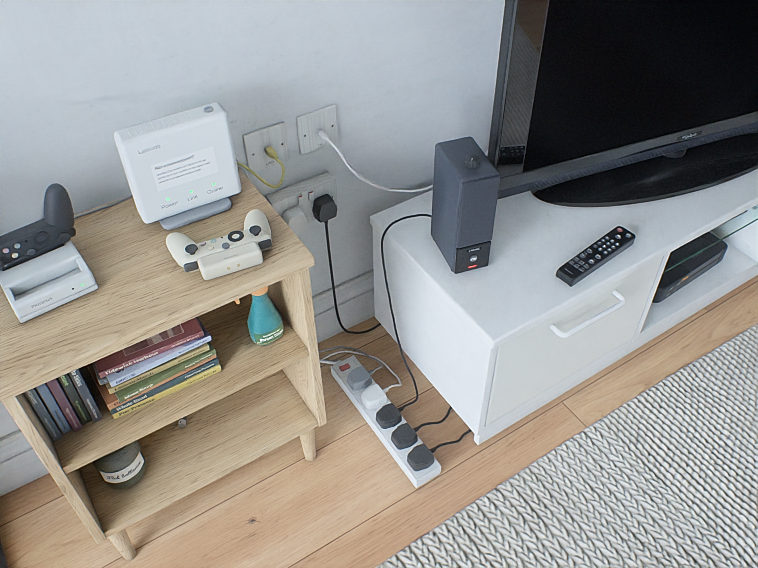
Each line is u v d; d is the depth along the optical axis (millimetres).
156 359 1137
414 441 1538
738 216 1737
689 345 1780
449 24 1423
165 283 1072
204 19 1135
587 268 1373
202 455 1375
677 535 1425
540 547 1407
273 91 1289
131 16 1068
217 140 1113
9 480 1483
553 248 1445
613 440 1577
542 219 1509
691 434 1587
